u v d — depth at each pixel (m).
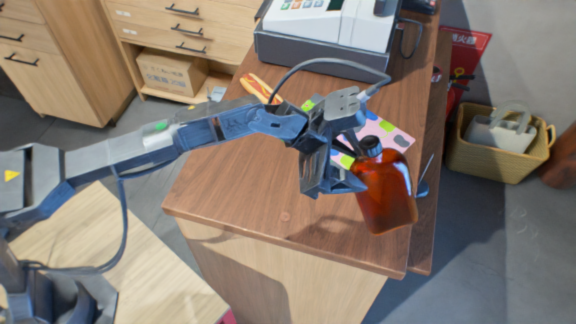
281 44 1.027
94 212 0.914
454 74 1.878
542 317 1.601
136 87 2.204
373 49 0.970
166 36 1.833
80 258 0.849
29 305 0.623
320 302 1.053
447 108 1.857
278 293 1.098
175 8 1.689
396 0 0.959
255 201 0.840
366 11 0.932
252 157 0.908
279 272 0.963
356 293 0.924
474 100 1.966
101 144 0.488
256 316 1.379
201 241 0.950
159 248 0.864
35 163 0.470
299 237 0.792
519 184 1.974
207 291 0.810
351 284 0.889
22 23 1.599
